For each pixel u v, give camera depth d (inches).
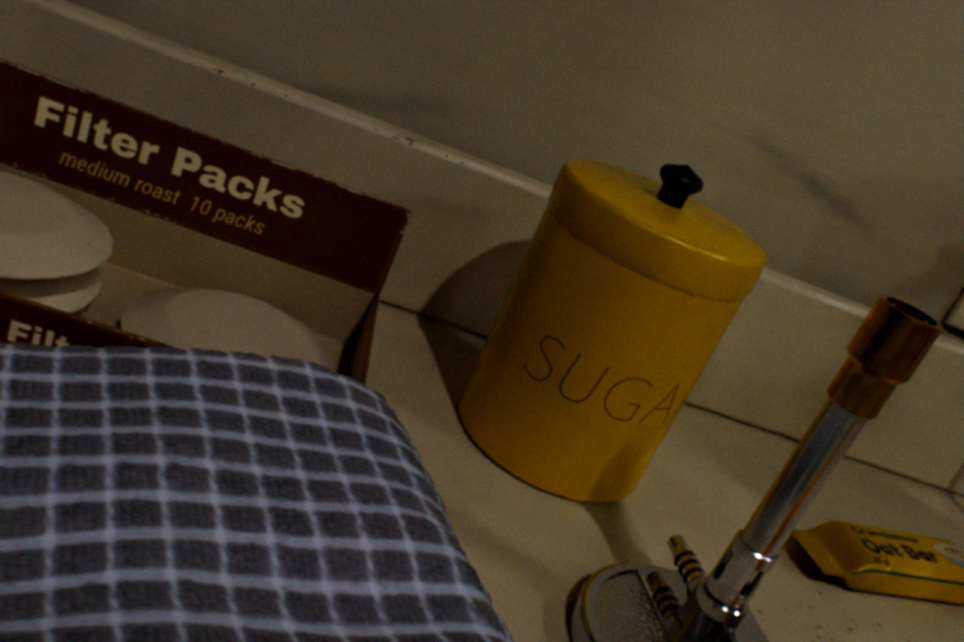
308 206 15.80
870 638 15.30
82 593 6.58
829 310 20.15
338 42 18.30
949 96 19.63
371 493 8.79
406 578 8.05
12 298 11.97
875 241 21.04
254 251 16.14
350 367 16.28
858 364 10.53
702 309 14.03
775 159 20.00
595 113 19.28
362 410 10.10
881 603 16.49
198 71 17.00
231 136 17.58
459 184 18.31
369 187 18.21
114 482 7.65
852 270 21.33
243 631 6.76
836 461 11.02
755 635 12.01
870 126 19.81
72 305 13.71
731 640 11.80
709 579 12.08
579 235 14.02
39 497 7.34
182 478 7.94
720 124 19.57
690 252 13.43
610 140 19.56
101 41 16.65
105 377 9.00
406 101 18.91
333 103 17.96
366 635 7.34
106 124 15.07
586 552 14.26
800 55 19.03
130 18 17.83
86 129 15.09
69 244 13.43
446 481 14.47
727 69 19.06
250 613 6.97
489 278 19.26
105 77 16.93
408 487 9.30
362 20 18.14
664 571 13.90
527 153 19.57
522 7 18.23
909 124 19.85
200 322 14.10
